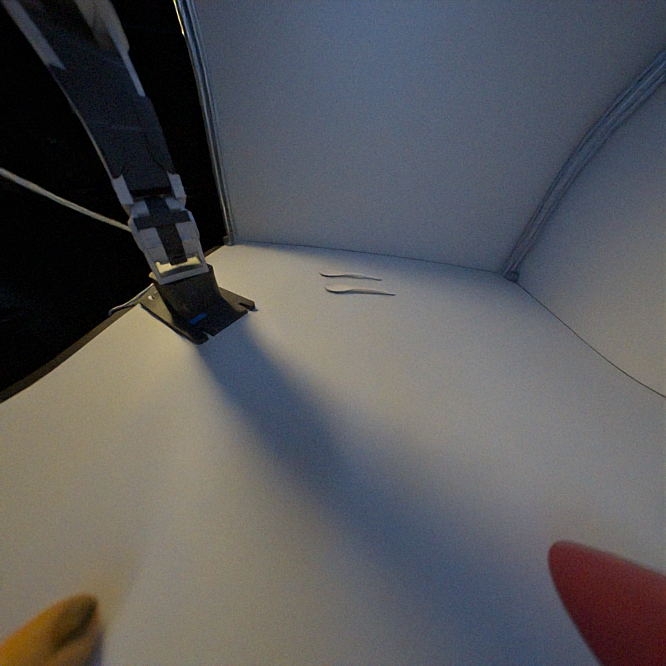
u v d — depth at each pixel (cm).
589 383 26.9
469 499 15.8
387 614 10.5
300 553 12.9
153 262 25.1
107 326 30.3
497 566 12.2
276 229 62.2
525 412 22.9
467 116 37.6
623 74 32.0
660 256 27.4
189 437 18.7
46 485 13.8
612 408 23.4
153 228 21.7
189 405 21.4
